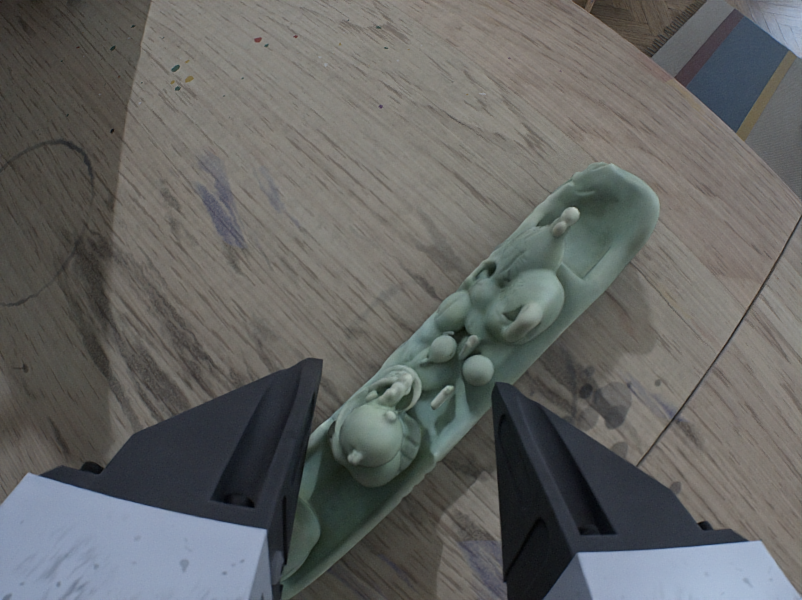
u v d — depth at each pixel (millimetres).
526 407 113
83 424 136
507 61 172
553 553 70
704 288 150
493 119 165
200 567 51
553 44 175
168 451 72
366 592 126
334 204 155
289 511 83
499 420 113
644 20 1270
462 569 128
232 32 176
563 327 128
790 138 1166
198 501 63
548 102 167
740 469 134
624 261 130
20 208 156
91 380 140
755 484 133
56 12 185
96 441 135
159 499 61
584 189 136
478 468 135
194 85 169
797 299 149
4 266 150
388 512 120
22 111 169
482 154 161
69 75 173
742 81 1215
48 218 155
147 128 164
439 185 157
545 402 140
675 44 1240
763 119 1179
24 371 140
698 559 62
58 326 144
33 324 144
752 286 150
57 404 137
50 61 176
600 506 77
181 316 146
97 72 173
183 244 152
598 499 78
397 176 158
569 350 144
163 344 143
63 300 147
